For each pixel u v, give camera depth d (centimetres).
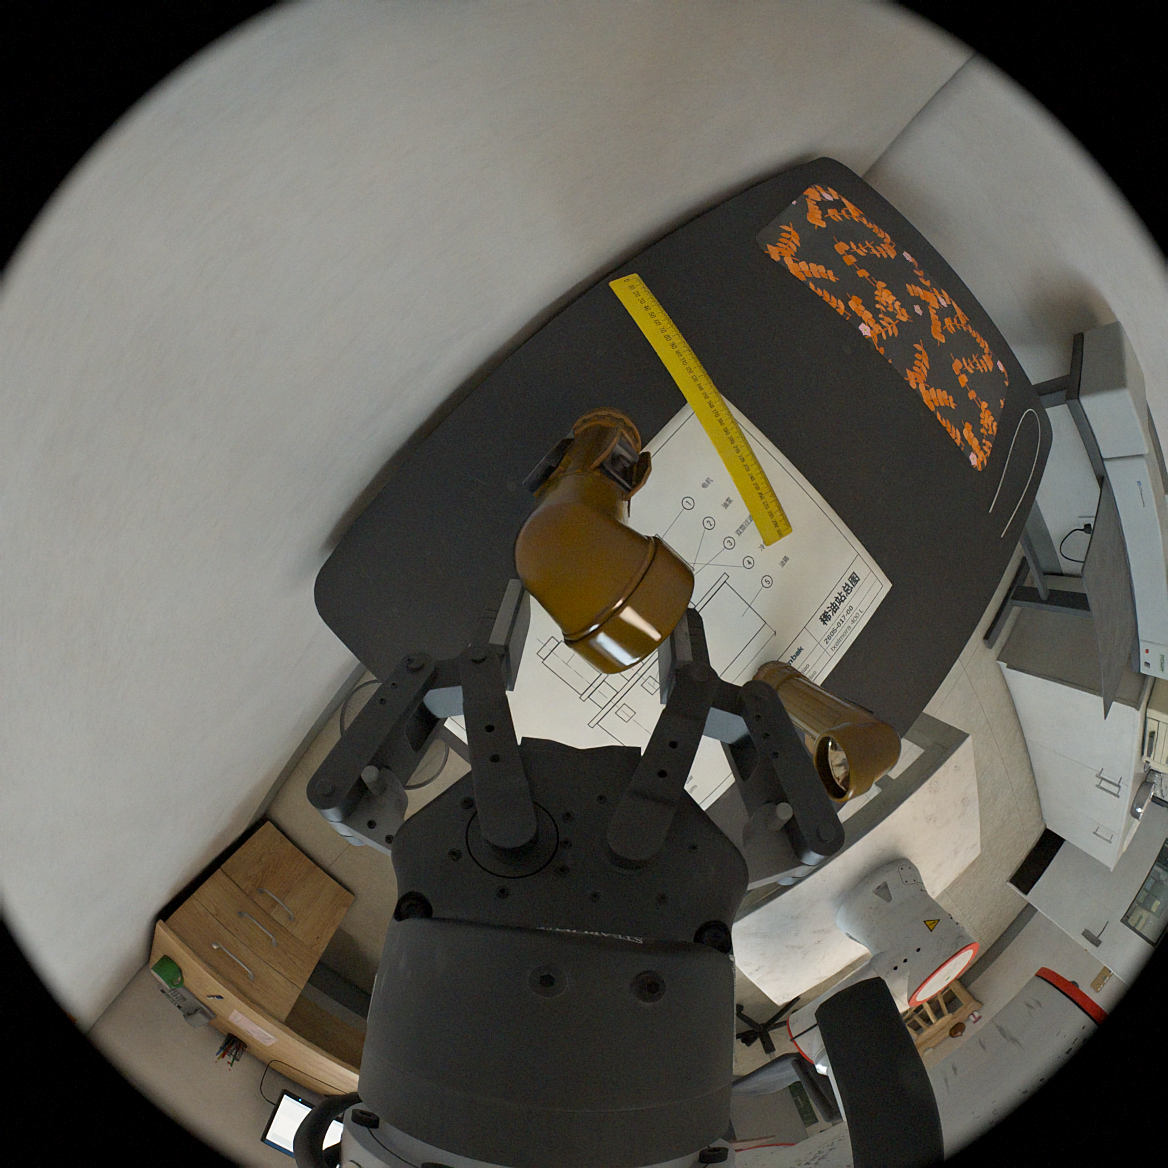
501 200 20.6
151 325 8.9
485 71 9.1
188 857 58.0
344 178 11.2
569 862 8.7
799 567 42.0
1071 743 89.0
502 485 40.3
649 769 10.0
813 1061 26.7
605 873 8.5
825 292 39.2
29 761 8.9
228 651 36.1
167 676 26.7
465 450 39.8
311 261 14.5
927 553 42.5
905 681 43.7
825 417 40.8
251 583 33.0
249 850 97.4
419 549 40.5
